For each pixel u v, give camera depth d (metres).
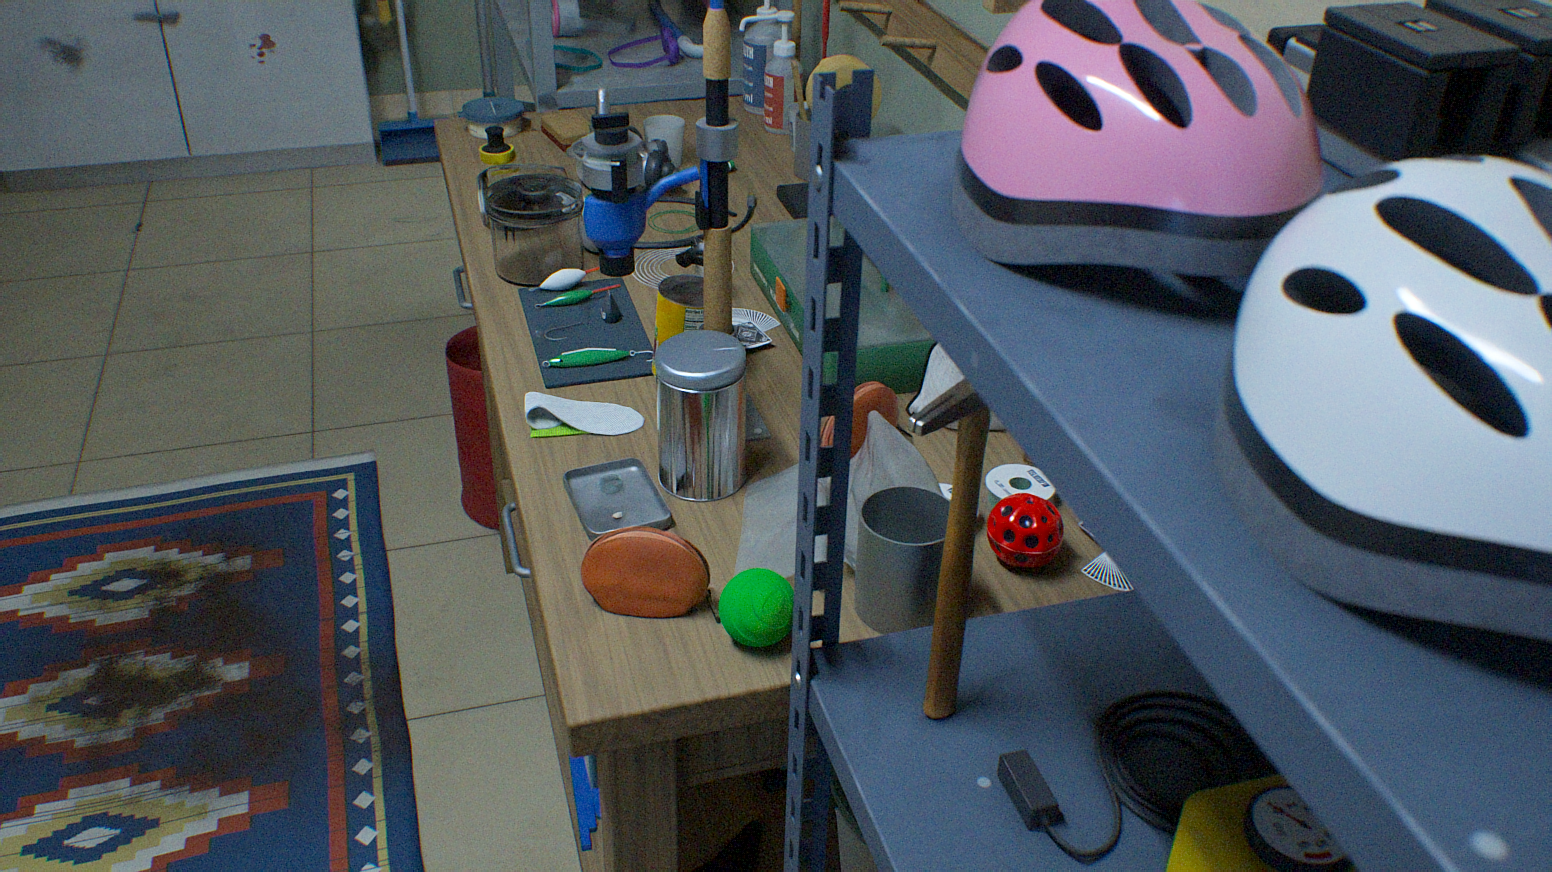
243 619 2.443
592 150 1.193
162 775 2.127
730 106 2.230
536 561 1.204
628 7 2.645
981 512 1.280
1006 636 1.026
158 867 1.978
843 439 0.917
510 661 2.372
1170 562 0.468
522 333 1.560
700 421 1.236
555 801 2.105
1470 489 0.398
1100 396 0.551
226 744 2.185
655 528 1.115
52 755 2.158
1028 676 0.989
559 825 2.065
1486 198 0.440
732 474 1.284
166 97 3.974
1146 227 0.591
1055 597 1.176
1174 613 0.470
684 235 1.797
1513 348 0.396
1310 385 0.444
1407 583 0.417
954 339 0.629
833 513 0.950
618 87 2.242
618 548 1.116
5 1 3.725
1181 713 0.960
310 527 2.679
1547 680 0.413
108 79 3.904
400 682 2.314
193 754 2.166
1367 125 0.729
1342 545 0.432
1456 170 0.457
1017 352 0.581
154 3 3.832
